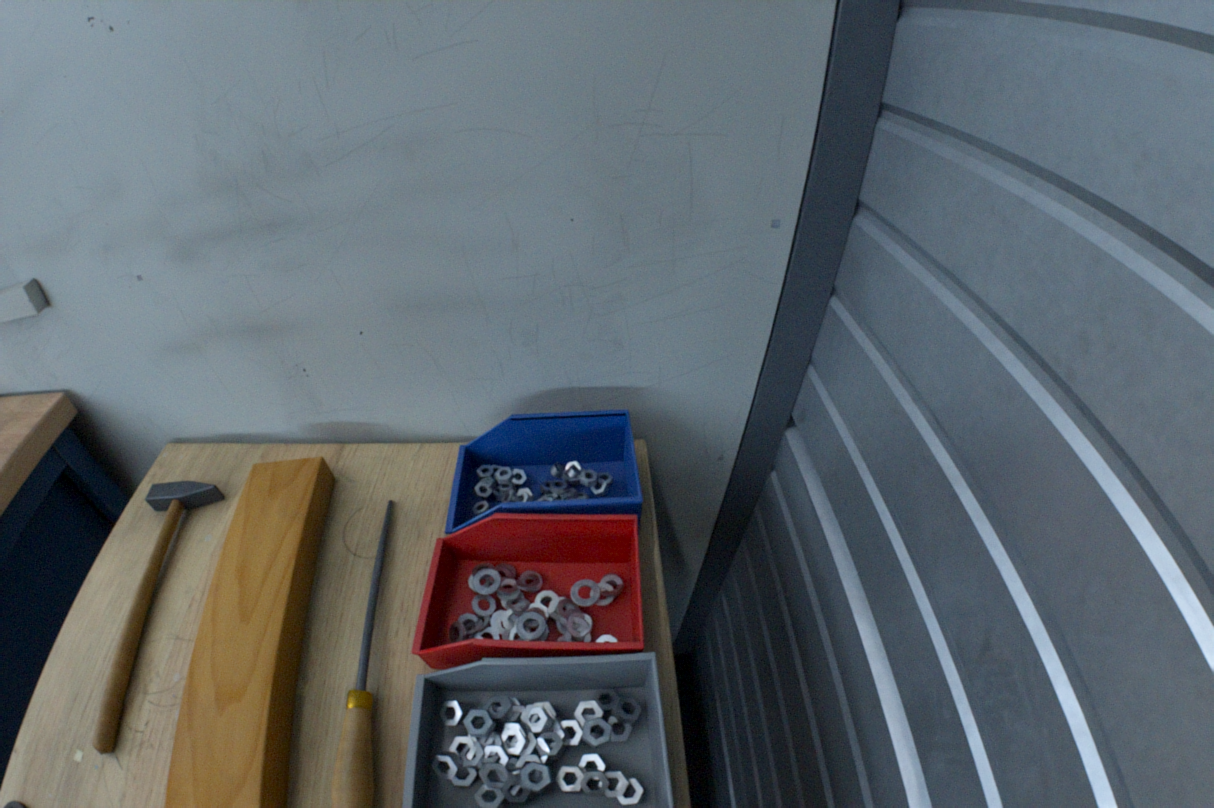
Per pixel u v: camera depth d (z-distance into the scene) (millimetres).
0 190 245
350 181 331
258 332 417
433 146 321
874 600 353
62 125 232
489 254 388
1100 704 135
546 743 283
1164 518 124
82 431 490
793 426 556
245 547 361
